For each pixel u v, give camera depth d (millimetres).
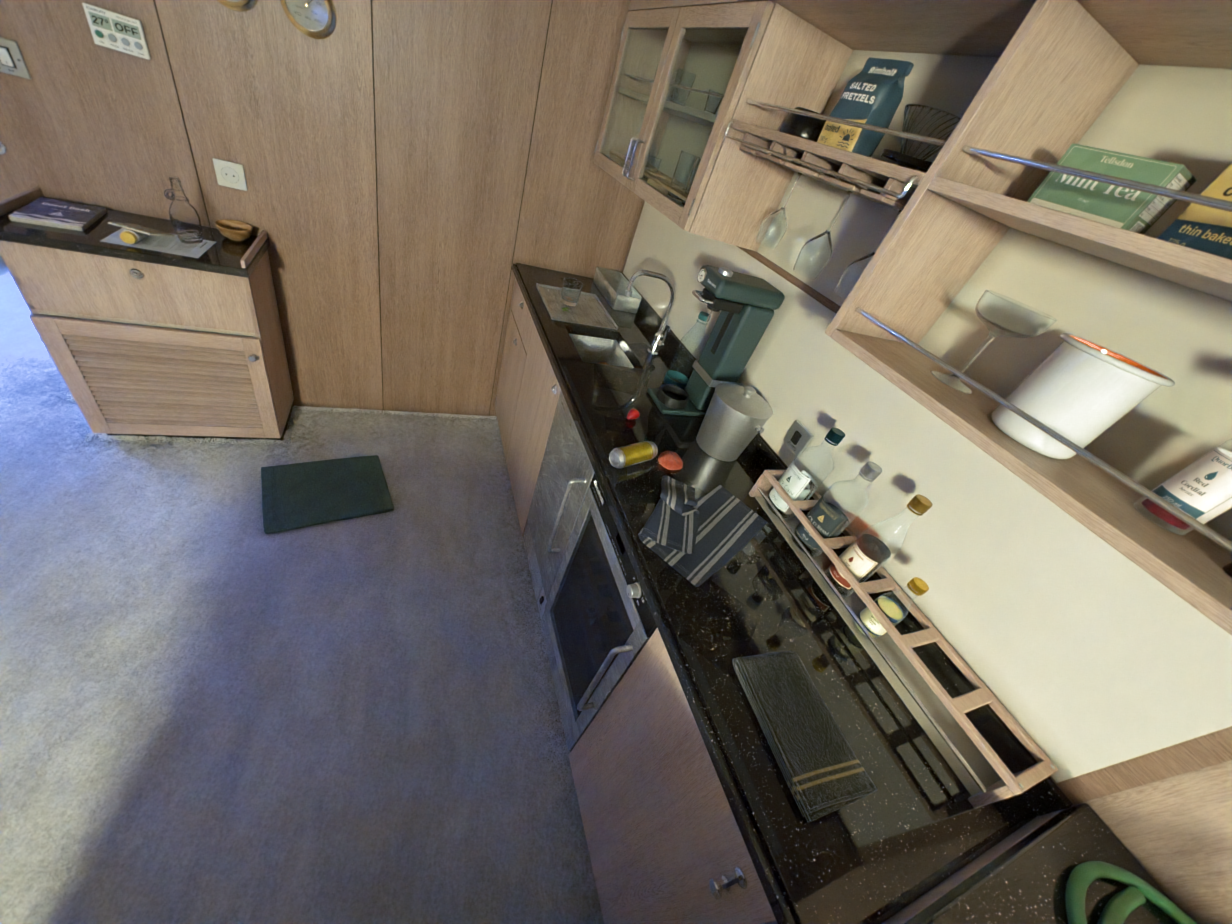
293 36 1398
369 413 2333
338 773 1213
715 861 704
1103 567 682
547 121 1748
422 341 2189
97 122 1392
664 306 1870
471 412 2560
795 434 1206
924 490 920
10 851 957
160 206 1567
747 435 1224
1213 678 588
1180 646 613
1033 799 745
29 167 1411
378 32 1449
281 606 1491
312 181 1649
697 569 932
